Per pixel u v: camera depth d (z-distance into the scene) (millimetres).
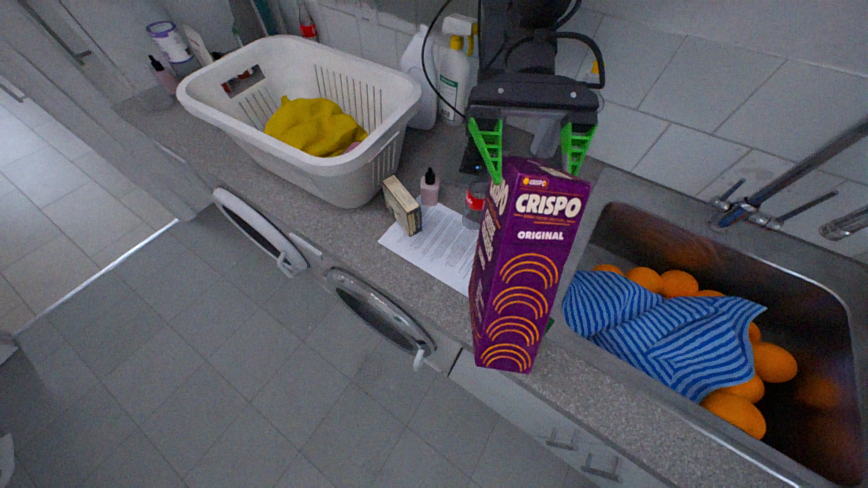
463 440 1189
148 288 1525
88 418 1219
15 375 1303
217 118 545
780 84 509
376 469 1137
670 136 653
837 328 566
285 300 1497
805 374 570
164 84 896
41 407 1239
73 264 1595
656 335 611
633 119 670
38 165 1987
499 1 566
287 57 742
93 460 1146
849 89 473
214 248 1657
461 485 1114
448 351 885
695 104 590
